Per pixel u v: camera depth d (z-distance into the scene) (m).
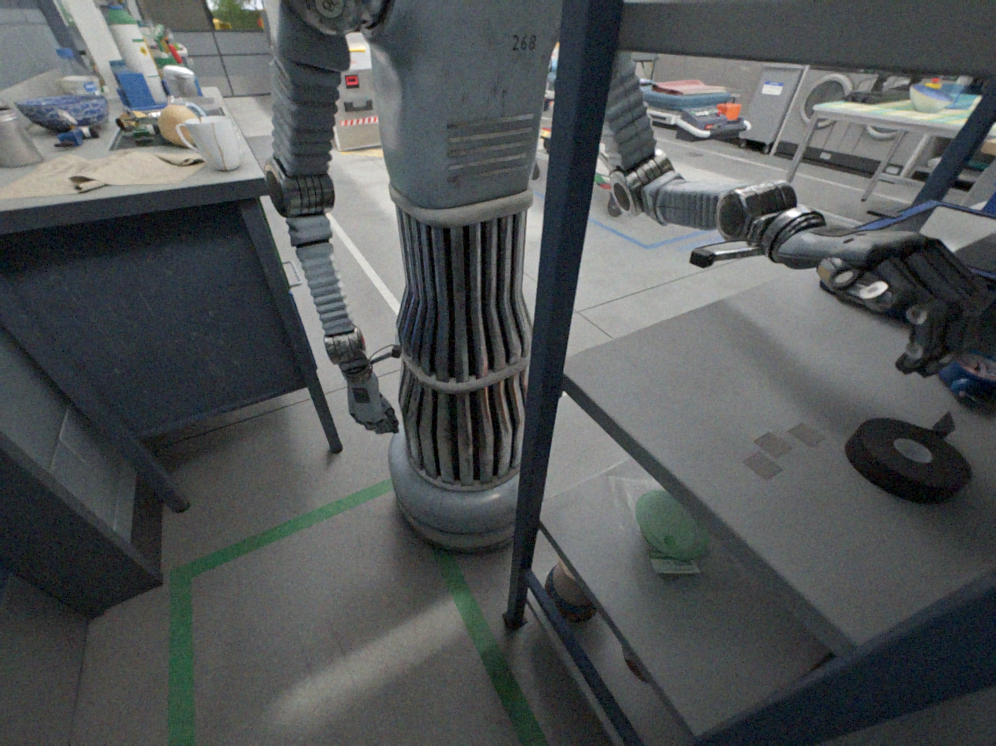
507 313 0.833
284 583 1.122
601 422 0.477
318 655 0.996
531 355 0.503
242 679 0.959
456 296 0.753
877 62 0.192
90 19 1.539
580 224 0.385
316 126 0.599
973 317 0.340
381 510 1.289
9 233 0.779
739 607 0.629
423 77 0.528
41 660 0.868
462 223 0.664
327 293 0.773
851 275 0.384
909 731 0.321
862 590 0.319
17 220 0.731
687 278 2.443
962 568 0.332
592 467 1.414
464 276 0.760
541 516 0.743
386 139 0.648
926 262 0.357
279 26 0.476
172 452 1.459
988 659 0.201
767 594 0.643
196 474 1.389
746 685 0.555
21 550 0.871
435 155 0.595
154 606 1.078
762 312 0.621
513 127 0.627
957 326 0.343
